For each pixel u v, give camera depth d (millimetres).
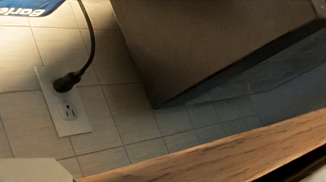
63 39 802
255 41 661
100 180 158
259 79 893
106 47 879
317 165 366
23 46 727
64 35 808
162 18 747
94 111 785
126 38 790
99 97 809
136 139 833
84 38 844
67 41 807
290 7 628
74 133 724
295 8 624
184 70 730
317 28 668
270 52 698
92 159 737
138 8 772
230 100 1142
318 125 329
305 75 1141
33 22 765
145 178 175
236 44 678
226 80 771
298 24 623
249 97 1224
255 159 241
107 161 759
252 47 664
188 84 727
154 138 871
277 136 272
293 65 897
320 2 648
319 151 524
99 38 875
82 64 812
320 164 362
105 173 163
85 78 803
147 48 767
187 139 945
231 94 931
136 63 781
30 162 66
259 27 656
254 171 236
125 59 907
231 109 1127
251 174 232
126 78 885
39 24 774
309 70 1054
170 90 746
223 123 1073
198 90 758
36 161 68
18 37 727
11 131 645
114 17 937
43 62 745
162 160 187
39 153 665
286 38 651
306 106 1145
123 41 926
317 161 410
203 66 710
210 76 706
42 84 717
